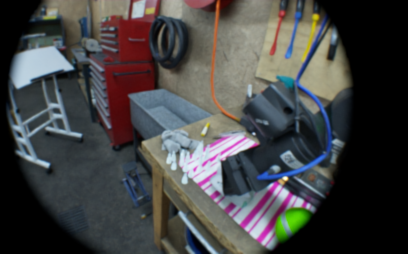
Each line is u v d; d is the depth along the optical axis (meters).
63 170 1.301
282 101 0.195
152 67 1.446
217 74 0.981
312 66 0.563
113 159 1.518
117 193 1.183
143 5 1.481
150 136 1.048
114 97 1.327
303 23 0.548
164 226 0.689
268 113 0.207
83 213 0.984
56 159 1.403
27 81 0.936
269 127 0.208
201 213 0.309
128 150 1.662
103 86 1.312
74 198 1.077
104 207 1.058
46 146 1.541
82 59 1.792
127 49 1.263
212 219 0.293
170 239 0.744
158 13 1.347
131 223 0.980
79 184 1.201
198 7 0.756
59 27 3.496
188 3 0.803
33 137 1.632
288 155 0.197
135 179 1.307
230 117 0.717
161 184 0.527
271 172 0.206
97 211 1.020
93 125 2.025
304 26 0.549
